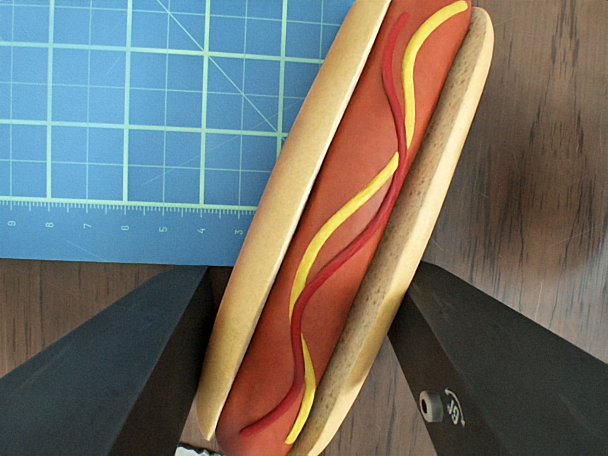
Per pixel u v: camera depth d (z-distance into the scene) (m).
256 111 0.104
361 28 0.076
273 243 0.077
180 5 0.100
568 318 0.120
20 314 0.106
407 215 0.082
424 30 0.074
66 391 0.054
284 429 0.080
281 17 0.103
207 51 0.102
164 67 0.101
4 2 0.096
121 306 0.079
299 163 0.077
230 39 0.102
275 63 0.103
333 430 0.083
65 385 0.056
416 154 0.087
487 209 0.115
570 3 0.112
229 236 0.106
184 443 0.113
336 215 0.076
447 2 0.075
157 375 0.061
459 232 0.115
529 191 0.115
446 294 0.082
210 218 0.105
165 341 0.067
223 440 0.081
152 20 0.100
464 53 0.083
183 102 0.102
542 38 0.112
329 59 0.081
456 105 0.079
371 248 0.081
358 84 0.081
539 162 0.115
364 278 0.089
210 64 0.102
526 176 0.115
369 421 0.117
